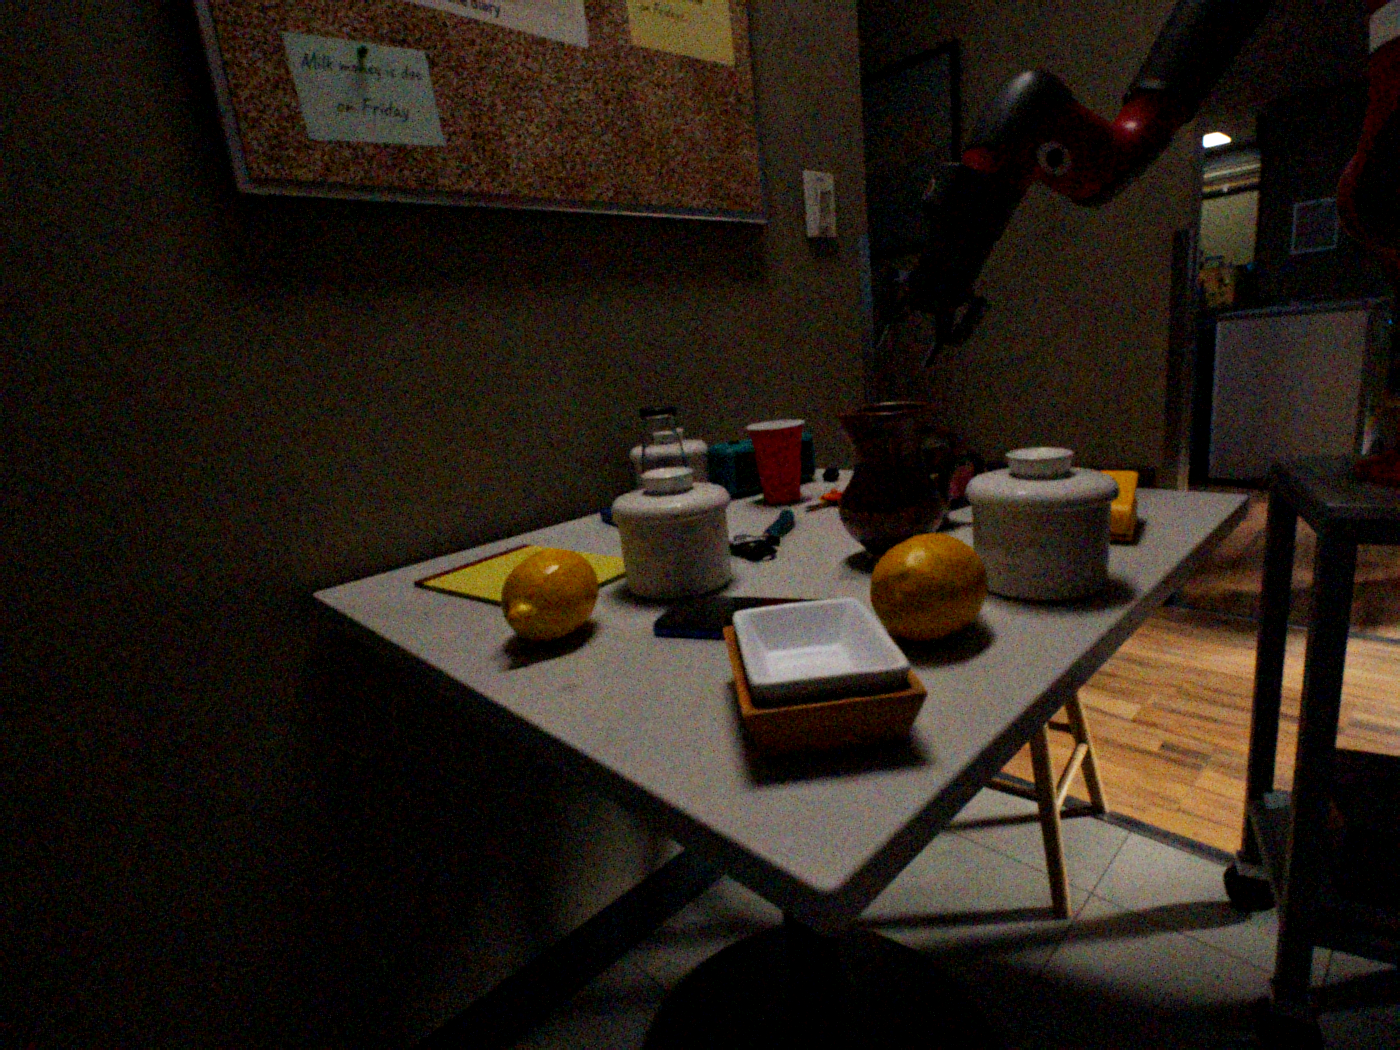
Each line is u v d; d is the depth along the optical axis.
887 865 0.324
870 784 0.363
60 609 0.670
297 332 0.781
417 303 0.866
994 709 0.420
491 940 1.027
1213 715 1.698
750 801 0.359
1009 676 0.456
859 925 1.205
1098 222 2.223
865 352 1.507
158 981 0.754
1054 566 0.555
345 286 0.810
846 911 0.304
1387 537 0.746
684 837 0.362
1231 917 1.146
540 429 0.998
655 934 1.231
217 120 0.706
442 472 0.909
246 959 0.810
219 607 0.757
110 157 0.662
